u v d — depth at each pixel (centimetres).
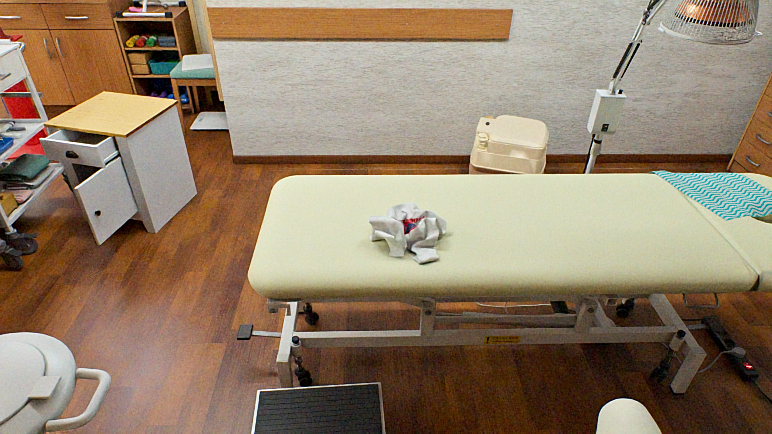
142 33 389.5
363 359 201.2
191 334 210.6
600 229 162.7
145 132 246.2
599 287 145.9
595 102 206.8
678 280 146.6
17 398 55.0
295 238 156.8
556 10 279.3
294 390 162.6
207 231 268.4
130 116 248.1
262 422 153.2
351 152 326.1
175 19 352.9
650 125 321.9
